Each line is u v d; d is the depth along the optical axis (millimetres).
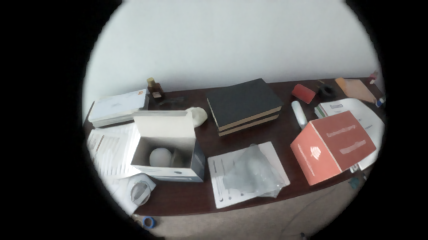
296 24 472
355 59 636
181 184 362
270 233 882
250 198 342
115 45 423
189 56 516
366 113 451
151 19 390
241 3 400
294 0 406
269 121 505
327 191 1064
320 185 359
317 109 515
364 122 434
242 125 447
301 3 414
